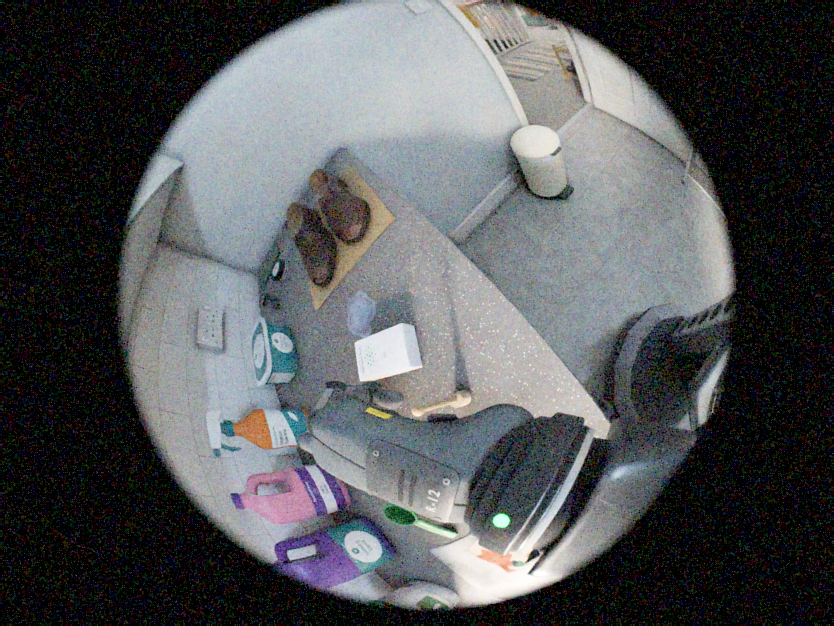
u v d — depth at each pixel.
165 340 0.341
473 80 0.699
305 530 0.301
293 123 0.546
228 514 0.188
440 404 0.249
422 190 1.042
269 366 0.450
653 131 0.695
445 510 0.068
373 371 0.355
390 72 0.559
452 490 0.068
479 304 0.324
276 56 0.302
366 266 0.462
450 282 0.356
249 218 0.688
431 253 0.385
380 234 0.460
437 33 0.461
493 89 0.765
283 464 0.425
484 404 0.289
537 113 1.311
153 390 0.227
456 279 0.351
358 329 0.437
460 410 0.304
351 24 0.321
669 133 0.552
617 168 0.955
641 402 0.565
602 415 0.205
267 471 0.374
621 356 0.699
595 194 1.032
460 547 0.230
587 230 1.041
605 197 0.996
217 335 0.507
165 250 0.460
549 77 1.287
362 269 0.467
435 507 0.070
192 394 0.342
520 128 1.005
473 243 1.396
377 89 0.597
